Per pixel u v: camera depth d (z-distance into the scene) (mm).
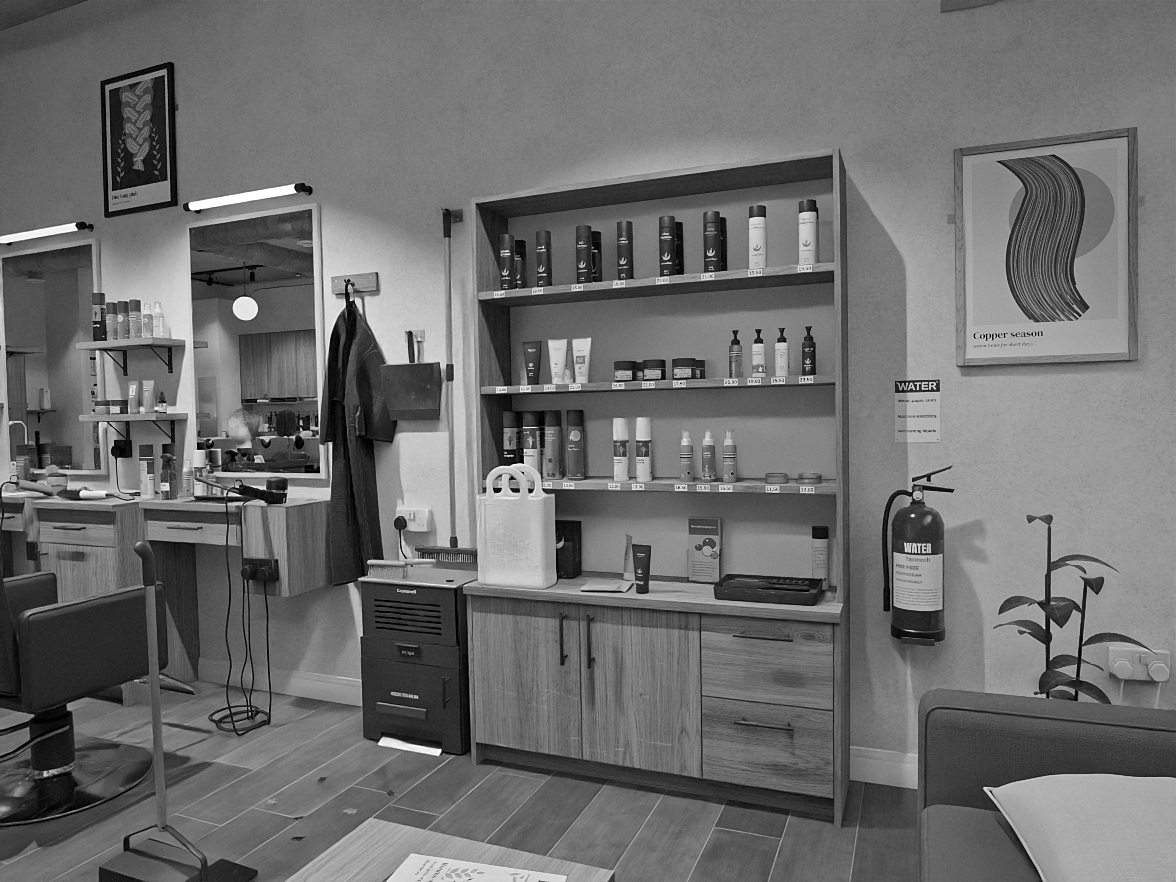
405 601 2802
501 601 2600
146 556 1879
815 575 2460
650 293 2624
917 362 2391
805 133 2486
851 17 2417
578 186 2529
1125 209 2157
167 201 3520
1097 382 2213
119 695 3349
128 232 3654
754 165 2316
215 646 3556
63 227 3730
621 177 2473
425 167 3022
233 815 2349
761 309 2555
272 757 2754
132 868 1885
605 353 2767
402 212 3071
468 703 2781
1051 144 2211
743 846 2135
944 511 2381
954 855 1331
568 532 2691
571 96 2781
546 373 2857
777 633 2260
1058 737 1474
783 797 2334
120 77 3604
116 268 3695
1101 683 2240
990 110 2284
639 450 2542
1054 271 2231
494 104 2898
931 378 2378
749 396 2582
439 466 3057
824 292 2478
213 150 3431
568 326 2816
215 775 2617
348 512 3068
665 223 2468
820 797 2292
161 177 3541
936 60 2332
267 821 2312
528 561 2553
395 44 3051
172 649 3459
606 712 2474
